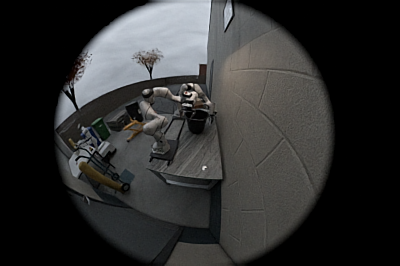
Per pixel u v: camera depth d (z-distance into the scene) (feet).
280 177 0.459
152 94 2.130
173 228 1.826
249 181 1.003
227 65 2.220
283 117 0.516
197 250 0.601
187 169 2.391
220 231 1.182
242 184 1.183
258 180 0.804
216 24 2.271
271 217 0.312
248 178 1.055
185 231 1.723
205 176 2.209
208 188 3.420
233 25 0.779
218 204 2.145
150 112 2.061
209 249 0.625
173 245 0.694
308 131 0.224
